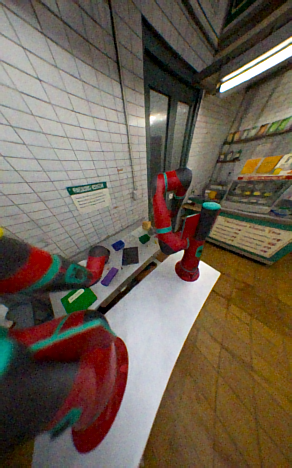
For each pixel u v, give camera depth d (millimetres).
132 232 1391
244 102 2342
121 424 466
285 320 1402
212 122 1866
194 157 1901
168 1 880
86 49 659
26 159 613
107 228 1125
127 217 1276
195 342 1213
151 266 1686
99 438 452
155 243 1199
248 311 1433
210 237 2252
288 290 1653
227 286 1655
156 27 862
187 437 931
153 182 575
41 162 645
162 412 977
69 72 634
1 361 162
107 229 1131
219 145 2513
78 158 740
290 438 974
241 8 1189
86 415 364
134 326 636
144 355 559
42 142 627
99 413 417
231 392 1042
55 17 590
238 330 1298
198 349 1180
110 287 827
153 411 476
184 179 556
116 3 707
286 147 2265
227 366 1123
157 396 493
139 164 1104
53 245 836
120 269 935
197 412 981
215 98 1659
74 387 282
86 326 211
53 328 357
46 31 580
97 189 890
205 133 1844
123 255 1065
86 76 675
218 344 1212
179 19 960
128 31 762
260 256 1861
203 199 2234
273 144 2320
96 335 229
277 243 1652
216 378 1076
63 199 764
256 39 960
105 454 444
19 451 970
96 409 391
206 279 844
